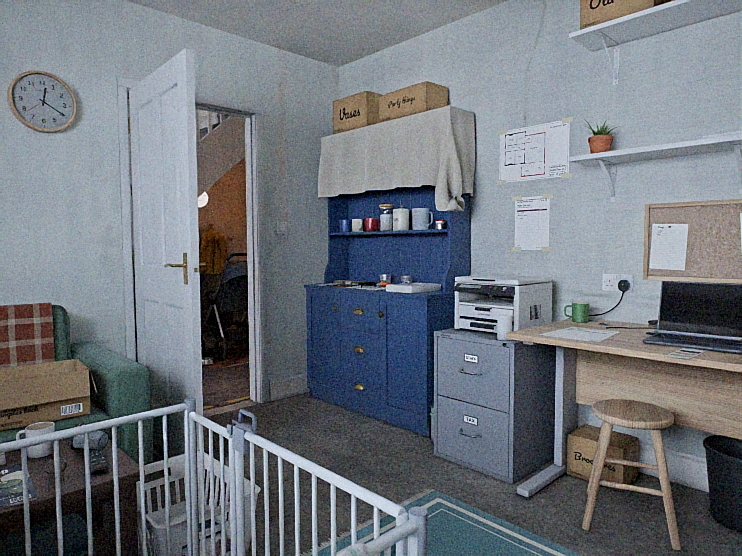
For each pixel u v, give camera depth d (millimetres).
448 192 2902
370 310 3202
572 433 2454
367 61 3734
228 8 2977
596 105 2566
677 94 2306
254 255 3559
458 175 2829
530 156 2835
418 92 3083
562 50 2679
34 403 1909
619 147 2496
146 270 2809
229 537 1927
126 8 2880
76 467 1566
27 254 2599
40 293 2645
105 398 2170
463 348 2523
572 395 2497
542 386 2520
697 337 1976
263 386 3591
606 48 2391
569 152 2677
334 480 1049
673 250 2337
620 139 2491
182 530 1620
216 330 5148
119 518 1429
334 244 3827
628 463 2149
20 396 1885
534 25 2786
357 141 3449
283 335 3707
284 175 3659
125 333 2939
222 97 3304
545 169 2774
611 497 2232
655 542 1893
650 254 2408
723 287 1986
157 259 2675
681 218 2309
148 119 2695
